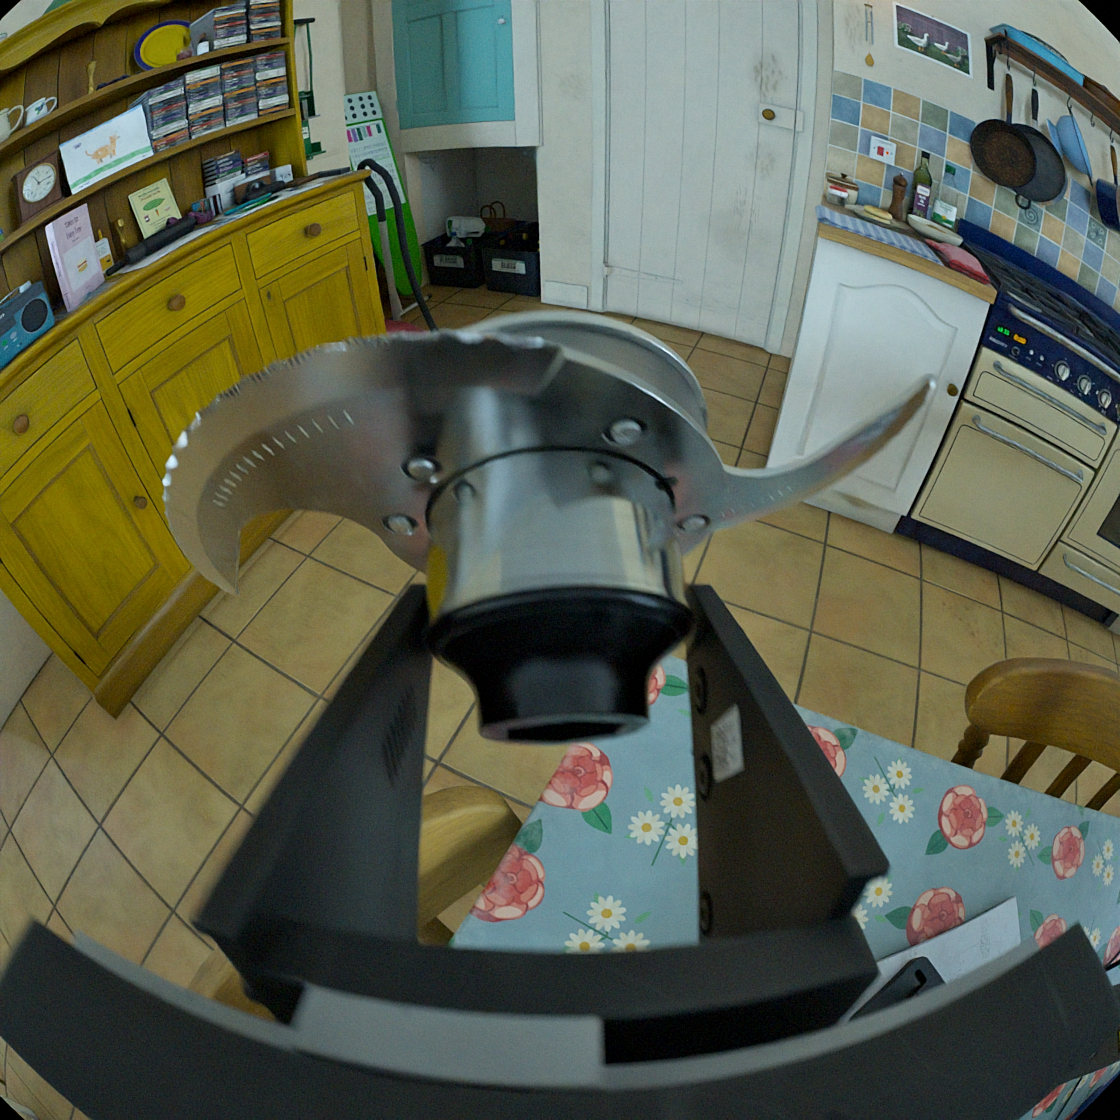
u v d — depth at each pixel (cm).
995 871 28.2
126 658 118.6
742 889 6.1
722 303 234.0
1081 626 127.5
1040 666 33.4
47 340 71.5
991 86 71.4
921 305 104.3
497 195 305.0
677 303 244.5
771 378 221.8
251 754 114.3
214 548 11.0
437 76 194.3
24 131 41.4
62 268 70.1
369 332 174.6
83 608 103.4
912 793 34.6
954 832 31.5
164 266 93.5
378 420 8.0
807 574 148.5
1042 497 114.2
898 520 154.0
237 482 9.0
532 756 116.3
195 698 123.6
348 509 10.1
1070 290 103.8
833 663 128.6
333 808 5.3
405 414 7.9
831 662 128.9
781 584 146.4
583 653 8.2
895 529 160.1
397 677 8.1
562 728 10.2
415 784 8.8
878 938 27.2
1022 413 104.3
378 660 7.5
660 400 8.0
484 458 9.1
